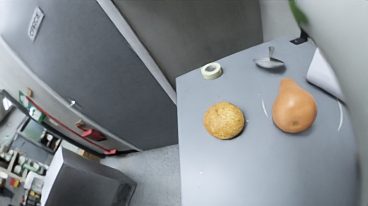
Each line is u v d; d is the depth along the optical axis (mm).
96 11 334
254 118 176
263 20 357
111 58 498
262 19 360
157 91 666
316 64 110
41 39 346
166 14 378
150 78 598
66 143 3228
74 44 415
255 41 445
